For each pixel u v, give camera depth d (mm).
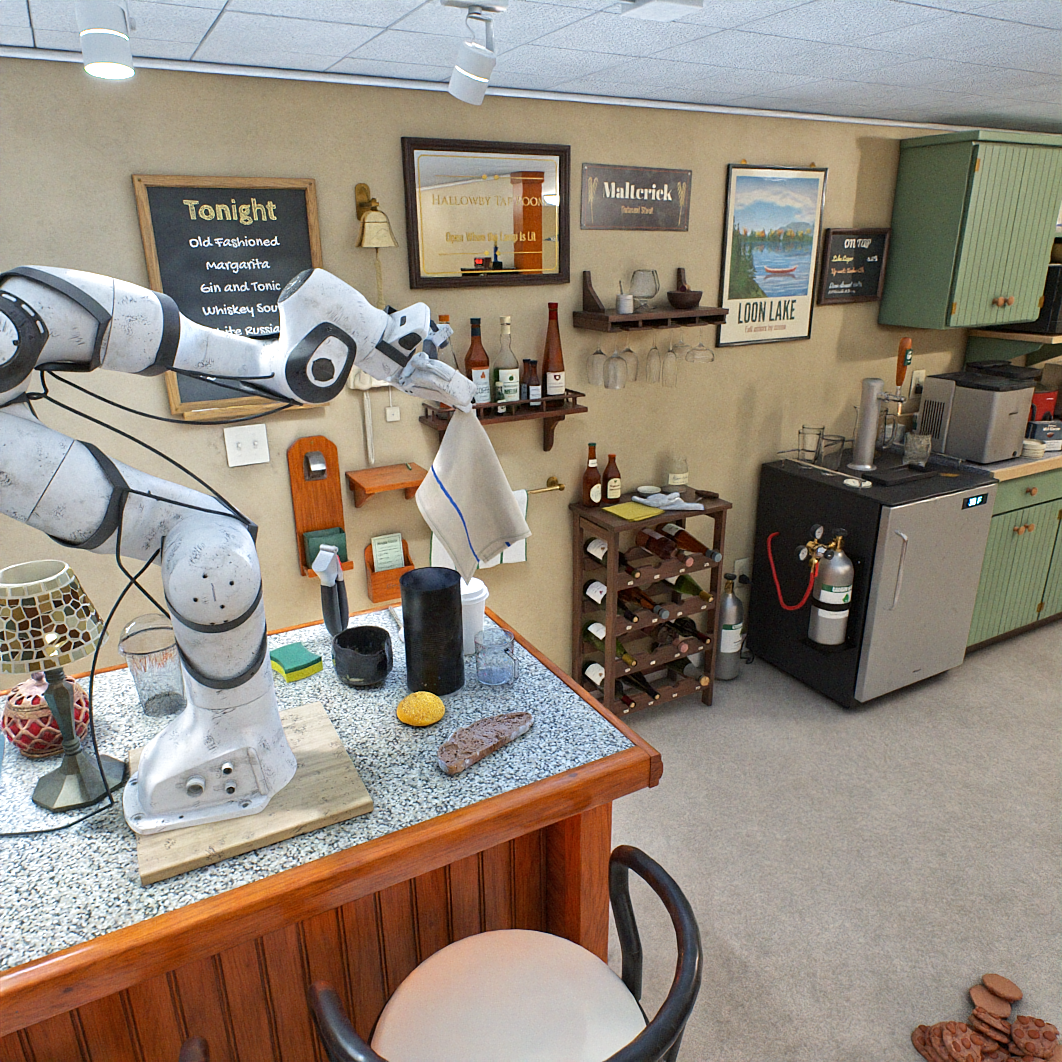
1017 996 1956
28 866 995
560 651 3158
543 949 1174
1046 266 3378
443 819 1062
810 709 3217
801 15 1653
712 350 3078
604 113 2580
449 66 2096
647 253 2812
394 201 2348
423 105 2308
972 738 3020
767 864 2424
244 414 2268
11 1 1495
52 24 1655
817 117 2966
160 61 1964
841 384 3473
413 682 1349
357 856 1000
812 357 3342
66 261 2009
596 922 1327
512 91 2398
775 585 3405
